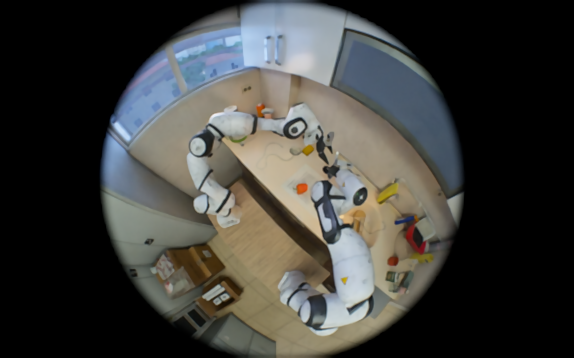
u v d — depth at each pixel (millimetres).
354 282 162
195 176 459
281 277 696
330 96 693
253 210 914
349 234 257
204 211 547
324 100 755
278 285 662
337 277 203
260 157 997
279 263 746
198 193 1325
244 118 417
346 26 142
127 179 294
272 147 1048
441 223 348
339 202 402
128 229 281
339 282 189
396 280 425
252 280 1223
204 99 668
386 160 668
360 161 882
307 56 369
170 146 684
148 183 509
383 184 803
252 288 1165
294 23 226
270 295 1131
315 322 131
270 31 314
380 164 732
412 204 608
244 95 914
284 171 946
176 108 535
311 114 455
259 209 920
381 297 547
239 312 942
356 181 372
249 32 359
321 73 407
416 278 375
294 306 317
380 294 594
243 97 924
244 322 852
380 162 723
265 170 944
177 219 684
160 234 574
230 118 399
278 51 422
